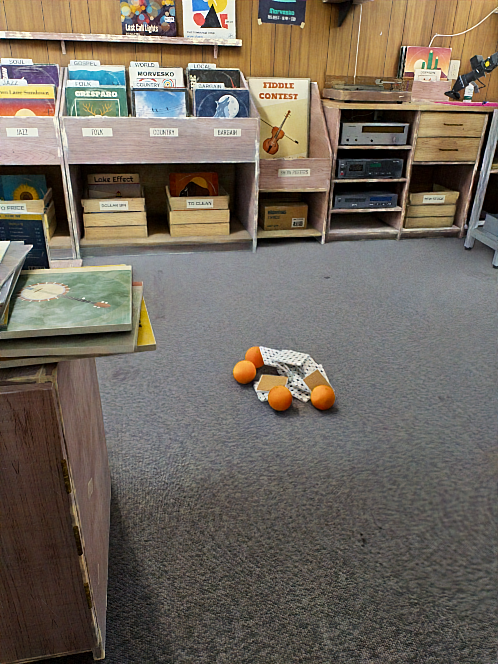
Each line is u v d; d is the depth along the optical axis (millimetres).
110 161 2749
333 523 1289
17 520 758
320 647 1009
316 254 3168
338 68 3355
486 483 1428
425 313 2432
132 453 1503
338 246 3324
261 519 1295
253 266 2947
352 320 2343
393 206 3362
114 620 1048
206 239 3091
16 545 779
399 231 3443
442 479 1439
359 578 1150
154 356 2007
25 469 720
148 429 1604
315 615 1069
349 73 3383
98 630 937
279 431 1612
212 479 1416
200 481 1408
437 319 2376
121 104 2798
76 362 899
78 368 919
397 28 3317
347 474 1447
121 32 3018
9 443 695
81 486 851
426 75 3356
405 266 3015
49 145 2653
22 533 771
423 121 3135
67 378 789
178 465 1463
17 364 685
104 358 1984
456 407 1751
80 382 932
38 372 696
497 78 3599
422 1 3274
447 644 1020
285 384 1787
